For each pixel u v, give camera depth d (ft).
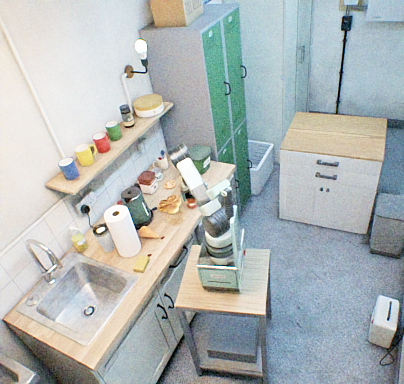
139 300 5.816
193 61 7.289
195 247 6.905
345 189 9.352
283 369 7.565
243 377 7.548
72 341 5.410
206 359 7.448
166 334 7.199
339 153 8.832
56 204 6.412
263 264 6.382
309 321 8.308
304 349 7.828
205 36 7.048
